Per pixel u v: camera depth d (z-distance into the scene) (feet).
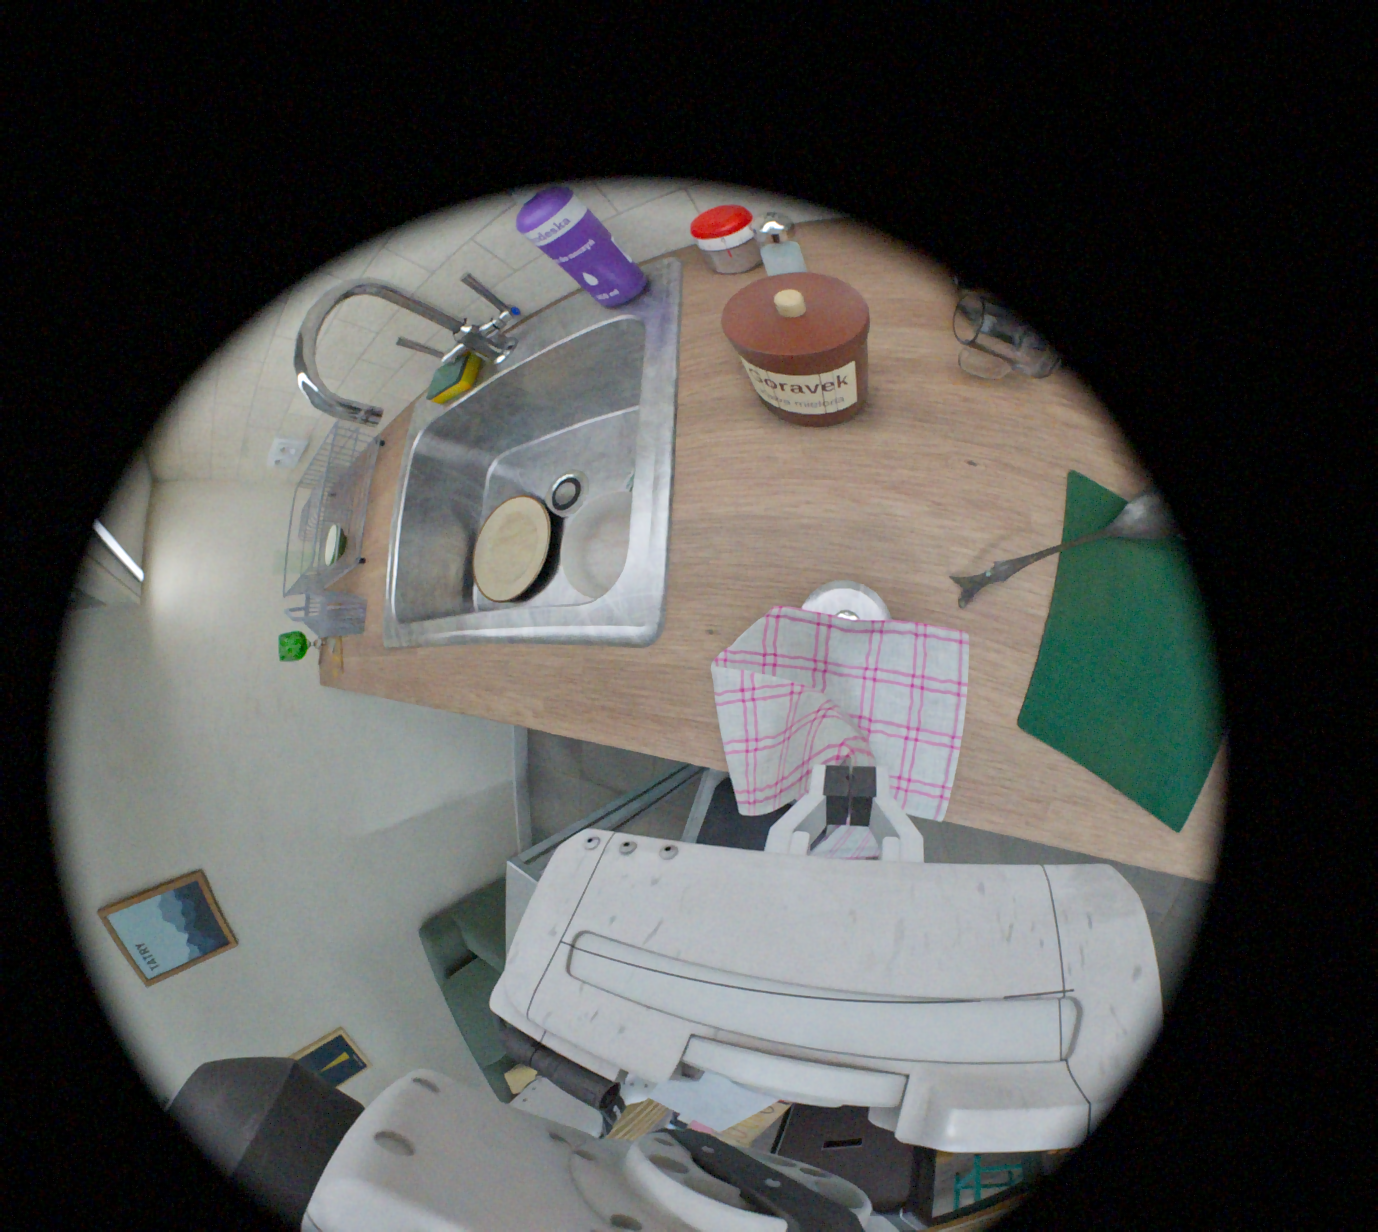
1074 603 0.390
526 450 1.637
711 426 0.718
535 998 0.305
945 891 0.232
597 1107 0.238
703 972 0.285
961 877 0.232
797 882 0.305
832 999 0.224
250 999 2.007
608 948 0.335
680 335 0.634
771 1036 0.222
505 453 1.708
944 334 0.296
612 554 1.520
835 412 0.519
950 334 0.287
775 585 0.782
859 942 0.241
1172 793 0.274
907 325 0.334
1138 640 0.296
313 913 2.869
